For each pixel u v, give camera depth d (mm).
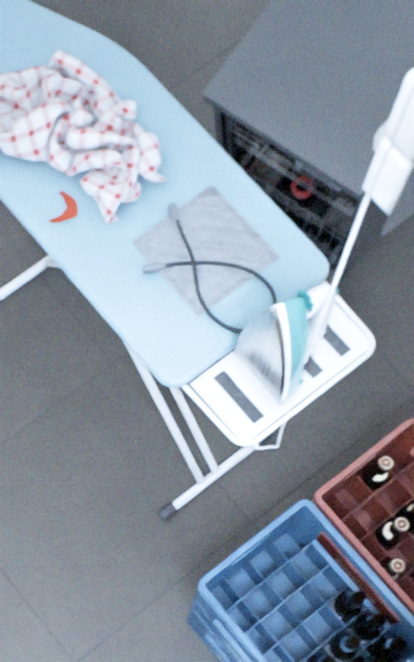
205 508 2406
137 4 2791
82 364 2506
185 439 2452
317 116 1976
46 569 2368
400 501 2116
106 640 2323
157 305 1563
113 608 2343
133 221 1602
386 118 1956
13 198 1614
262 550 2082
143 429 2460
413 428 1982
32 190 1618
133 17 2779
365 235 2368
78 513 2404
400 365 2501
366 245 2500
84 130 1564
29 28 1700
